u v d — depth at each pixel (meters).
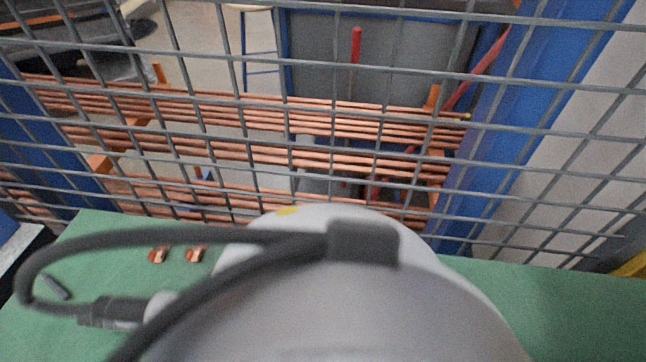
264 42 2.488
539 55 0.338
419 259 0.056
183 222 0.390
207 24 2.701
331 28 1.082
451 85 1.173
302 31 1.102
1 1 1.628
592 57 0.332
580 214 0.613
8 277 0.370
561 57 0.336
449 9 0.925
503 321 0.055
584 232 0.409
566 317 0.320
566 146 0.676
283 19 1.036
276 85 2.082
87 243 0.054
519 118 0.396
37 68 1.899
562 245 0.654
